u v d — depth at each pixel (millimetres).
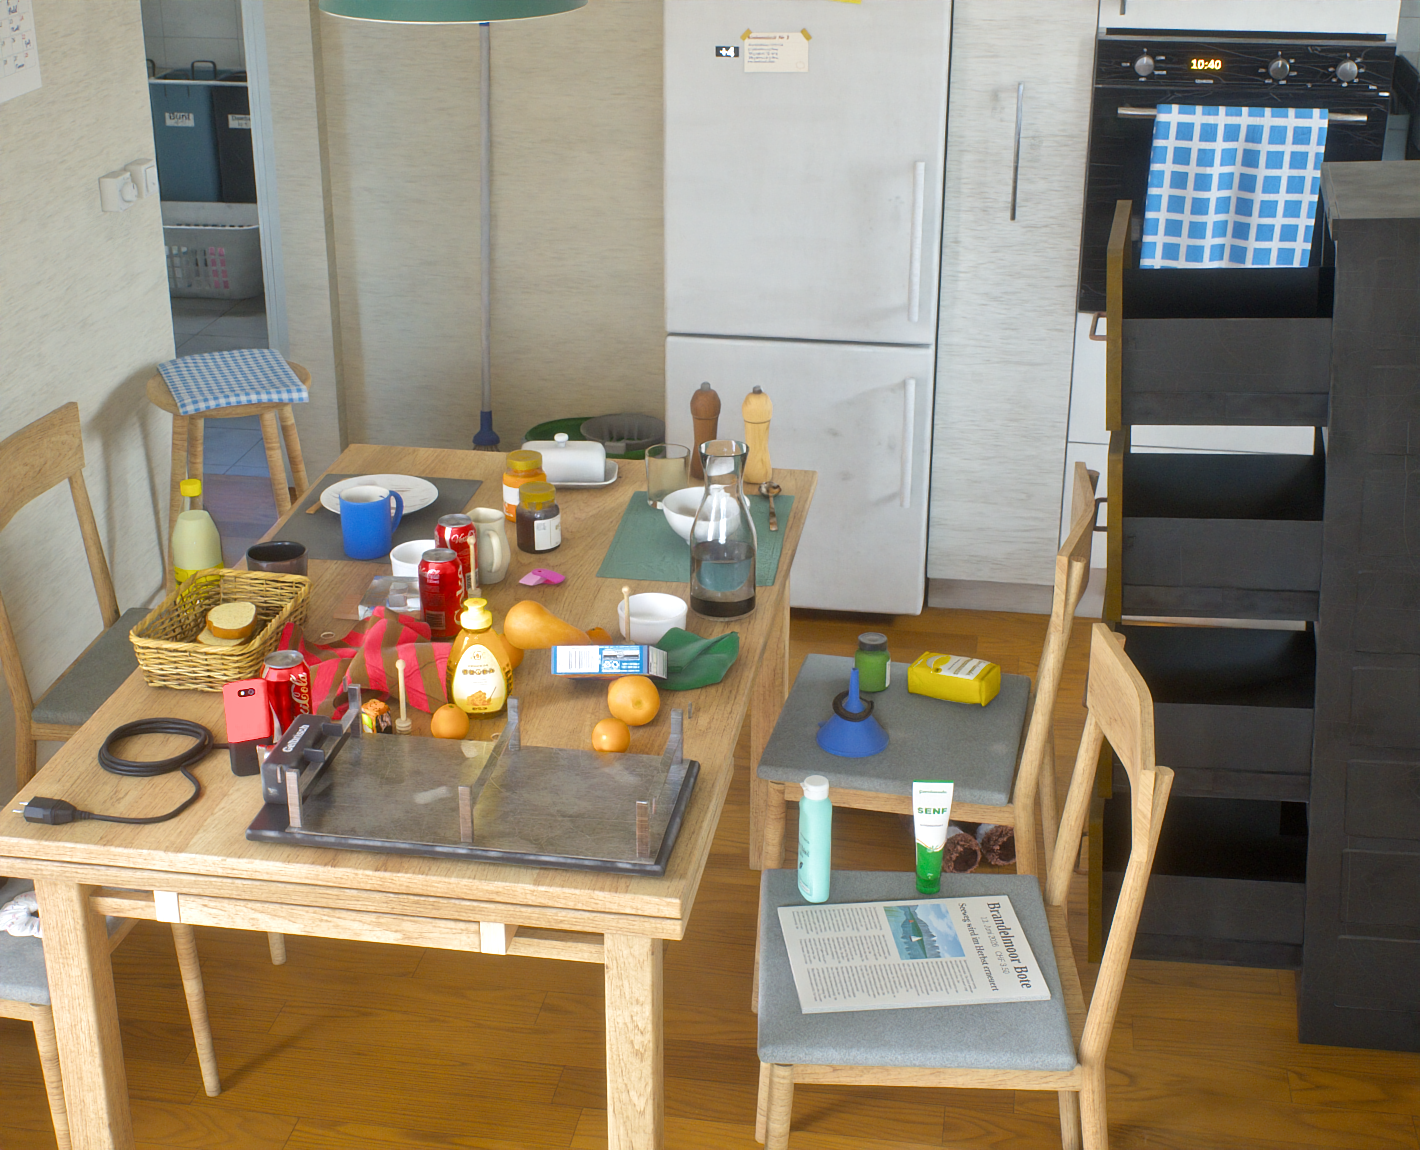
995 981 2635
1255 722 3145
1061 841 2830
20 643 3767
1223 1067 3231
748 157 4379
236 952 3532
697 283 4504
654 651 2698
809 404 4566
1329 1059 3250
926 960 2679
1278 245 4254
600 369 5344
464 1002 3396
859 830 3909
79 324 3921
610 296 5264
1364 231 2793
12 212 3636
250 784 2536
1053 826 3539
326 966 3493
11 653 3345
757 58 4295
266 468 5747
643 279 5232
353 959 3512
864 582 4706
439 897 2352
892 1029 2554
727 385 4582
